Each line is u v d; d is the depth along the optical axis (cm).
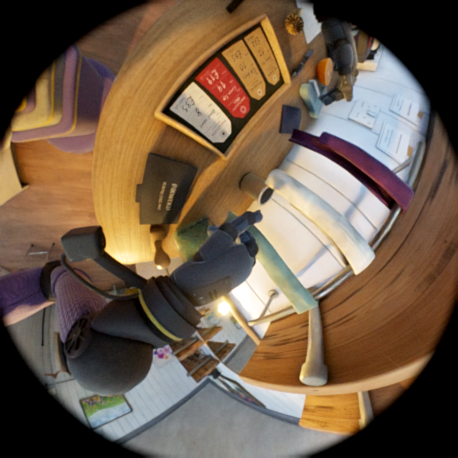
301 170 21.3
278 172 13.8
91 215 43.6
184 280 6.7
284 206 25.7
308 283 20.1
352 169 7.0
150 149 7.8
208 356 51.2
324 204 9.6
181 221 19.8
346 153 6.0
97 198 6.4
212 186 18.3
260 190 18.0
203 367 38.1
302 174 21.3
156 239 16.5
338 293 12.0
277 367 6.6
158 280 6.3
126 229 12.3
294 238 23.8
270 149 18.4
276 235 27.2
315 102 7.6
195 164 13.1
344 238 7.7
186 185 13.4
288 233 24.9
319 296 9.5
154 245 16.3
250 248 9.2
